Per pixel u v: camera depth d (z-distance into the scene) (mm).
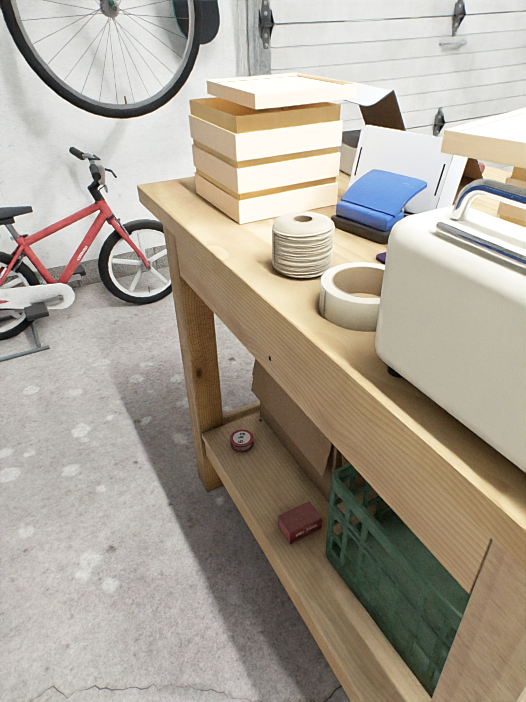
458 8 2693
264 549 1092
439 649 735
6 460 1544
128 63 2121
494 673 468
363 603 911
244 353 2000
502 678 459
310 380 633
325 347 518
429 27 2668
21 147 2084
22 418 1701
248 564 1244
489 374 352
